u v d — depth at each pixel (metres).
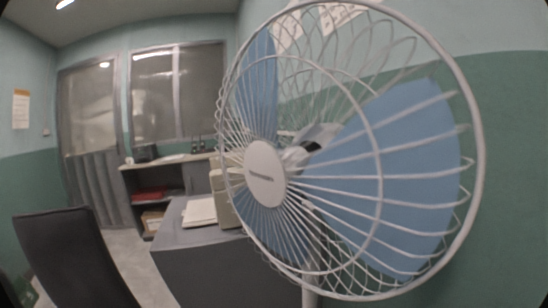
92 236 0.293
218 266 0.495
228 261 0.506
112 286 0.292
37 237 0.151
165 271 0.433
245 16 1.387
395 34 0.279
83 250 0.262
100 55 1.266
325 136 0.240
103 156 1.457
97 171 1.428
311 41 0.569
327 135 0.239
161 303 0.740
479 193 0.074
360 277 0.460
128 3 1.016
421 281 0.107
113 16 1.081
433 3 0.172
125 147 1.549
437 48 0.084
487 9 0.080
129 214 1.618
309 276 0.272
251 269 0.538
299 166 0.208
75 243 0.248
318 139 0.246
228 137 1.957
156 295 0.797
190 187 1.508
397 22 0.263
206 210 0.671
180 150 1.785
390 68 0.318
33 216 0.160
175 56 1.657
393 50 0.297
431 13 0.186
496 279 0.086
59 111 1.106
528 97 0.067
